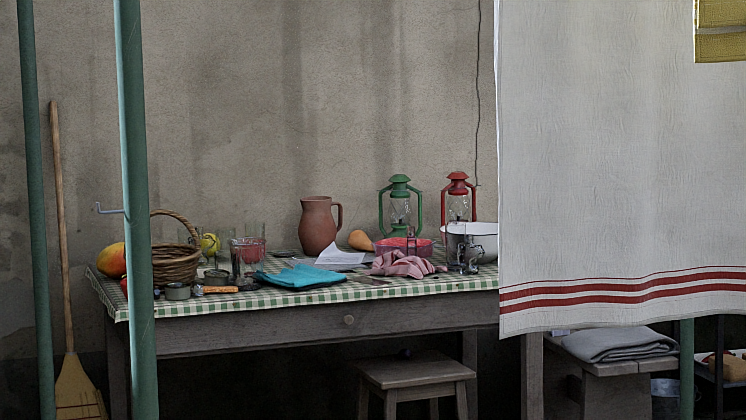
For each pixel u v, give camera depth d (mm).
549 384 5300
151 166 5053
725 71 3416
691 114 3392
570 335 4970
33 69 4110
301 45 5139
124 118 2817
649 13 3316
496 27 3270
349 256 5002
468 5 5288
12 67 4880
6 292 4975
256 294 4480
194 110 5067
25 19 4083
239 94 5103
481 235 4768
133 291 2867
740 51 2919
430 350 5000
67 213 4996
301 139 5186
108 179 5018
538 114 3296
